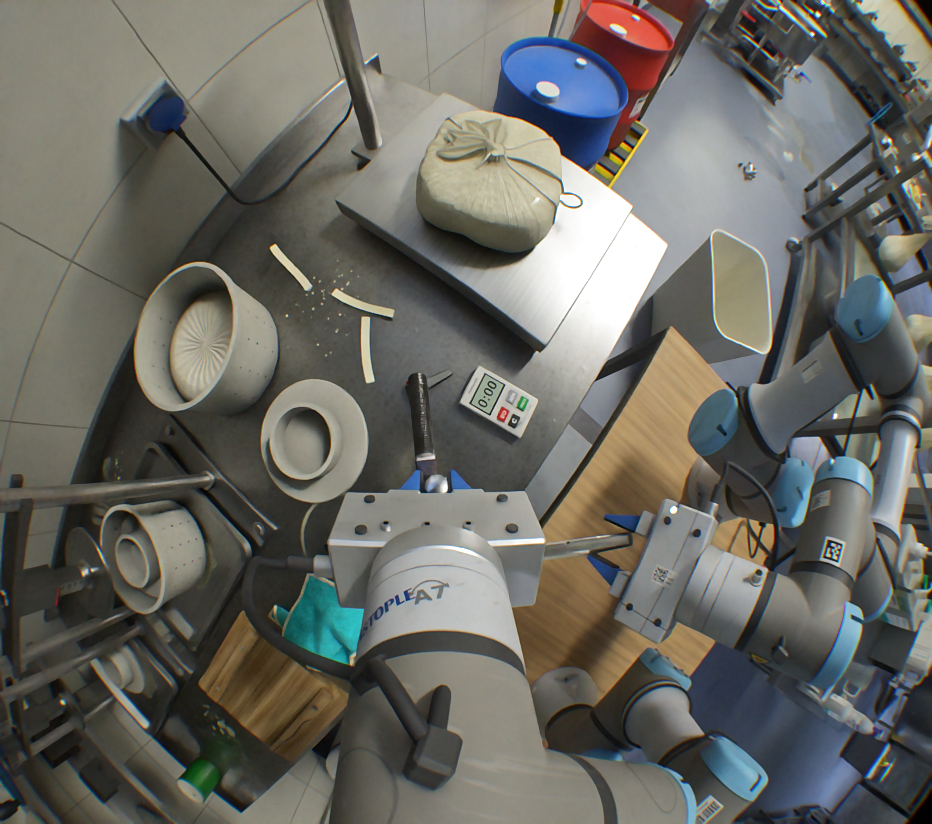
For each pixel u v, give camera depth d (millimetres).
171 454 564
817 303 1255
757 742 1185
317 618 518
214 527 549
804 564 164
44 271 300
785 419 296
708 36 1505
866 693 1080
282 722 509
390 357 579
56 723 341
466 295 543
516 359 573
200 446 576
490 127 443
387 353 580
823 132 1564
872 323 171
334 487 552
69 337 403
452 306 583
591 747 333
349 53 369
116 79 230
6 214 191
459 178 440
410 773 55
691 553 227
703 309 1005
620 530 533
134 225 423
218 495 555
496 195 437
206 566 543
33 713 207
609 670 511
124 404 588
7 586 174
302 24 408
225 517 540
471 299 544
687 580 222
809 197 1493
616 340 572
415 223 523
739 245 974
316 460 556
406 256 593
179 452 564
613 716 344
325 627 500
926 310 1381
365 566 163
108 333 487
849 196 1498
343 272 594
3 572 176
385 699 82
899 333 151
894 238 626
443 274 530
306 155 621
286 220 608
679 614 215
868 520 140
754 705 1229
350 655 509
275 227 607
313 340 585
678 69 1595
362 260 595
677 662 505
